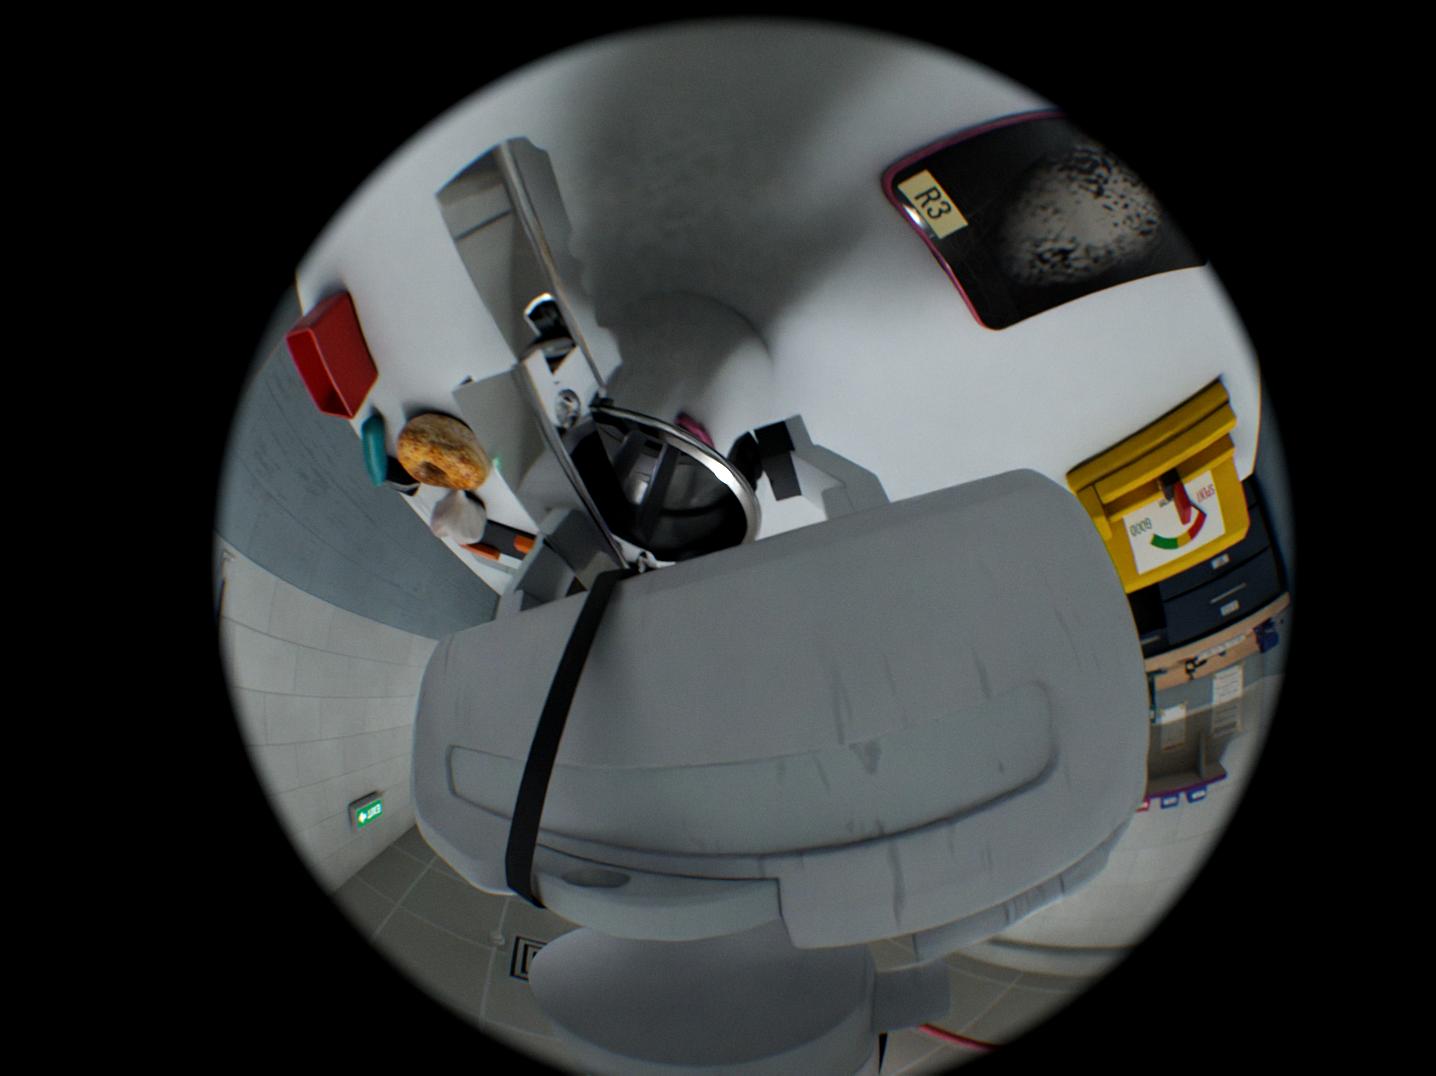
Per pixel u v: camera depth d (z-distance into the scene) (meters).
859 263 0.083
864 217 0.066
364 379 0.093
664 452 0.113
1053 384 0.099
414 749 0.056
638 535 0.096
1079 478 0.132
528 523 0.320
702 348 0.091
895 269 0.082
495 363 0.128
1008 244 0.051
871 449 0.171
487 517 0.319
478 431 0.051
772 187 0.061
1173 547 0.096
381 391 0.123
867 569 0.052
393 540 1.077
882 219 0.065
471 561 0.526
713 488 0.158
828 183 0.057
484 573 0.598
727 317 0.103
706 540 0.145
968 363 0.108
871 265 0.083
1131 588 0.138
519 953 0.499
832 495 0.071
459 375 0.131
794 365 0.131
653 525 0.112
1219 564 0.282
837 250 0.080
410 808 1.021
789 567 0.057
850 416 0.153
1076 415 0.106
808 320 0.110
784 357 0.128
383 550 0.997
